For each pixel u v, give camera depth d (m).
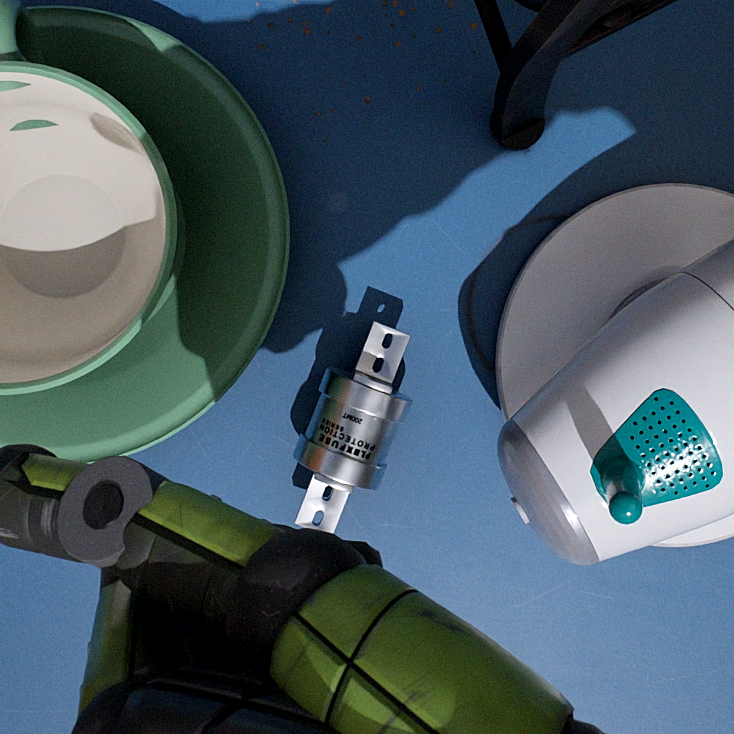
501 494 0.343
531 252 0.348
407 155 0.345
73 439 0.312
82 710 0.145
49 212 0.319
